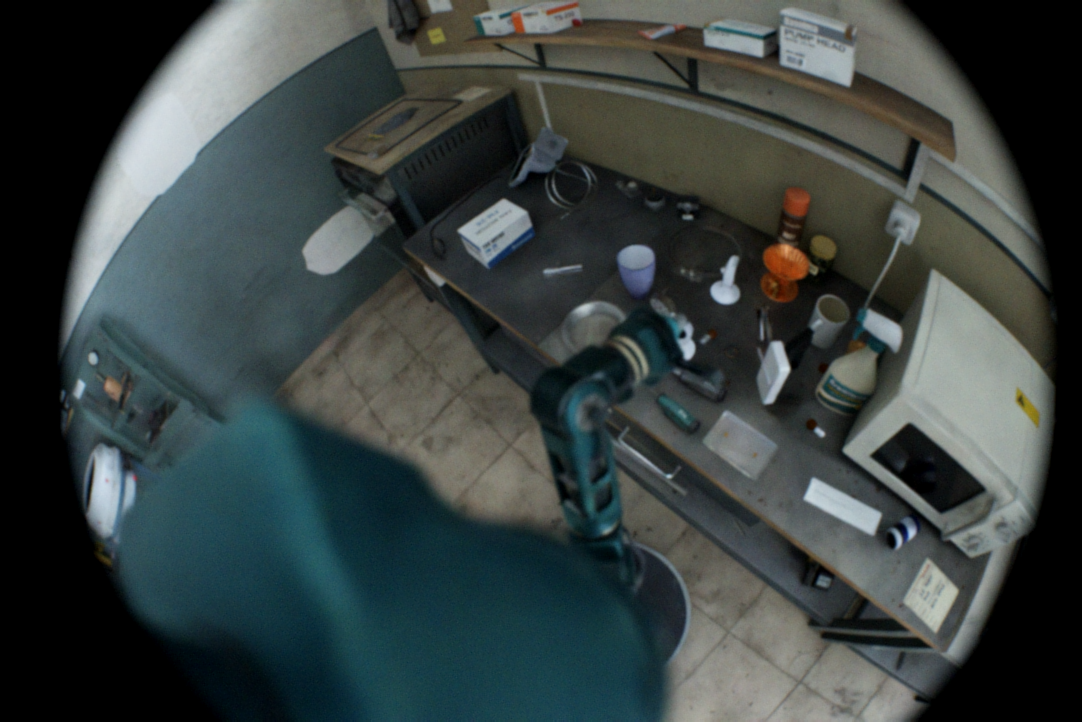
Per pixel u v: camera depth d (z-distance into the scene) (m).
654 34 0.620
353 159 1.231
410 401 2.045
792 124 0.703
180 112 0.942
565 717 0.070
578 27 0.767
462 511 0.138
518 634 0.083
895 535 0.515
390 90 1.740
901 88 0.424
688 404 0.803
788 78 0.474
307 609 0.065
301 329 2.158
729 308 0.900
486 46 1.144
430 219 1.427
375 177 1.202
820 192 0.780
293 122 1.467
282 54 1.182
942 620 0.412
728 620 1.239
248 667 0.056
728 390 0.799
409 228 1.366
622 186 1.195
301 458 0.093
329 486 0.093
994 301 0.510
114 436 1.045
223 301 1.669
